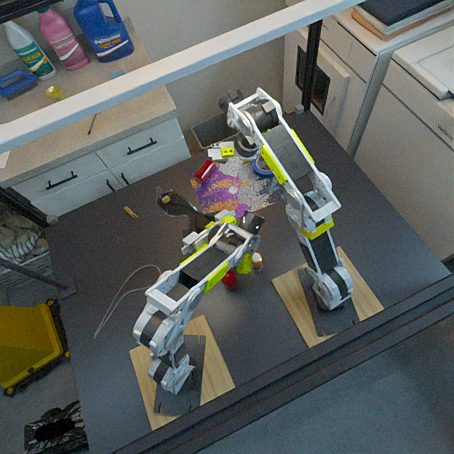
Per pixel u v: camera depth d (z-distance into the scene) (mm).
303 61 1669
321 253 754
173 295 1011
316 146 1204
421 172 1292
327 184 616
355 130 1553
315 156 1184
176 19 1464
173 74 442
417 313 286
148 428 856
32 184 1213
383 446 1370
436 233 1373
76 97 437
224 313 967
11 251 1659
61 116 424
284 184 641
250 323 945
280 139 622
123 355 947
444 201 1246
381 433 1391
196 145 2220
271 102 609
